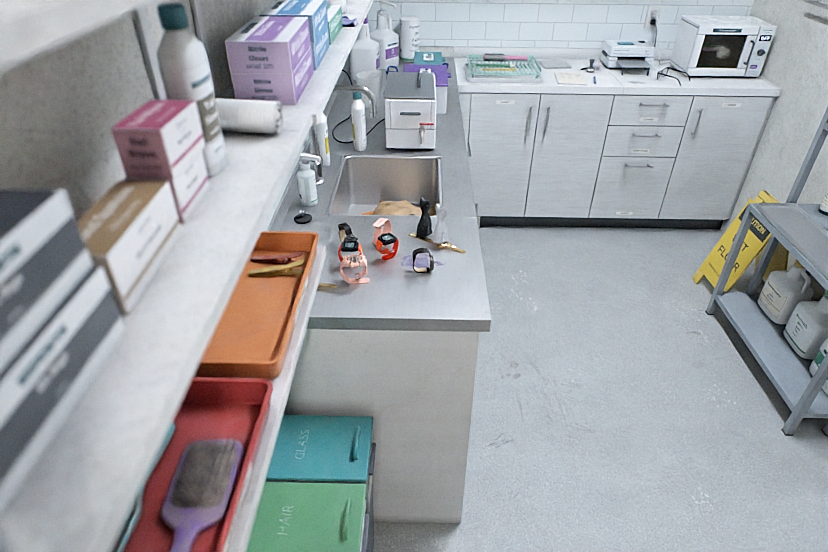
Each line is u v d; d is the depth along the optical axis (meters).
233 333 0.984
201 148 0.743
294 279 1.118
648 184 3.253
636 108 2.996
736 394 2.380
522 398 2.353
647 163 3.177
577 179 3.242
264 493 1.341
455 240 1.669
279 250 1.203
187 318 0.557
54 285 0.446
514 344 2.626
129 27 0.852
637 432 2.212
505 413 2.286
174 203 0.691
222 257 0.646
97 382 0.485
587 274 3.098
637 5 3.213
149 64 0.900
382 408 1.563
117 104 0.822
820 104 2.644
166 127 0.646
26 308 0.414
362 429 1.500
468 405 1.550
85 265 0.487
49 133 0.674
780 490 2.006
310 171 1.780
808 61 2.731
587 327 2.730
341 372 1.484
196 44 0.738
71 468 0.415
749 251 2.709
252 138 0.942
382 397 1.537
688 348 2.613
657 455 2.124
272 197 0.787
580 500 1.968
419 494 1.799
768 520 1.911
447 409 1.561
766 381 2.444
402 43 3.241
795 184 2.408
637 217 3.381
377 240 1.550
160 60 0.718
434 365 1.463
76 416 0.455
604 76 3.081
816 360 2.267
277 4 1.379
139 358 0.510
